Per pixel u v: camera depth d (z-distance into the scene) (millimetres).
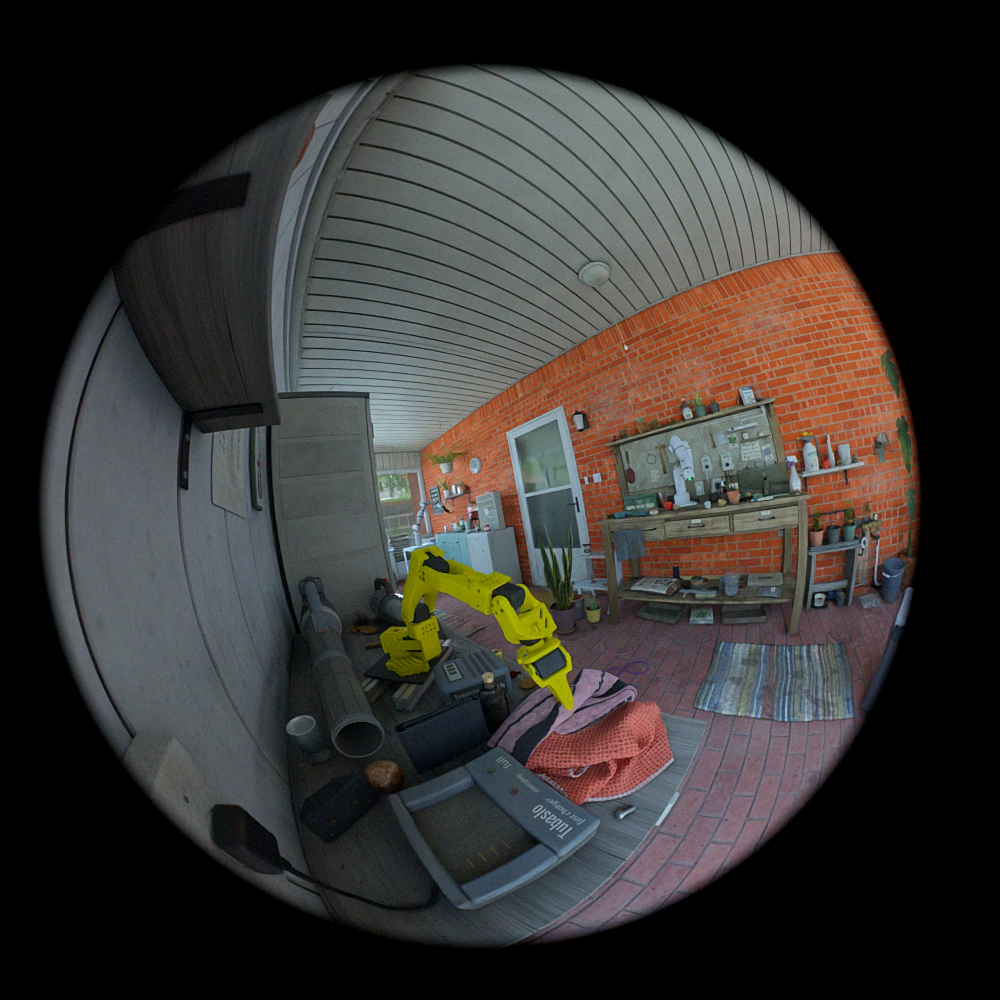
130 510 70
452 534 3985
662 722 205
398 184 547
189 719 65
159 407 103
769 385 998
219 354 122
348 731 248
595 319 1891
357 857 68
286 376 1312
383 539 994
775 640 757
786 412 931
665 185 392
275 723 232
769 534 1174
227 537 303
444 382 2837
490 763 189
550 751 202
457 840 100
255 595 394
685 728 180
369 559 946
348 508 922
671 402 1726
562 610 1963
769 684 532
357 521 937
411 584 390
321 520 855
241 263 63
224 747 86
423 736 224
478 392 3272
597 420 2345
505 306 1703
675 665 1087
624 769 156
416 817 127
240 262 62
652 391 1841
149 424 91
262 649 331
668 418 1779
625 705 235
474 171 533
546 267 1280
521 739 218
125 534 62
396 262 1087
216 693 126
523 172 540
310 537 823
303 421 839
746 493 1094
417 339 1945
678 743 164
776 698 427
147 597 76
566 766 181
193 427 185
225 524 302
